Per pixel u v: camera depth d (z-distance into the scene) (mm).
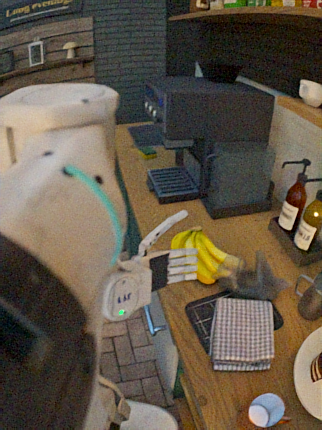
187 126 878
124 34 2001
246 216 1021
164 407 1263
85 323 130
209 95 822
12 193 127
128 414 439
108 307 411
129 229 1663
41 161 154
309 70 735
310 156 866
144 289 475
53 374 97
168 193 1058
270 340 549
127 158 1386
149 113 1057
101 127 218
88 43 1960
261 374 557
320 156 814
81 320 122
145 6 1843
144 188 1162
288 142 974
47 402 90
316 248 855
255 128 939
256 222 995
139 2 1802
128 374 1416
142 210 1044
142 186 1174
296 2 493
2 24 1527
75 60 2036
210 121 884
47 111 187
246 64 1106
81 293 134
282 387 522
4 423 65
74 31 1840
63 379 105
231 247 894
